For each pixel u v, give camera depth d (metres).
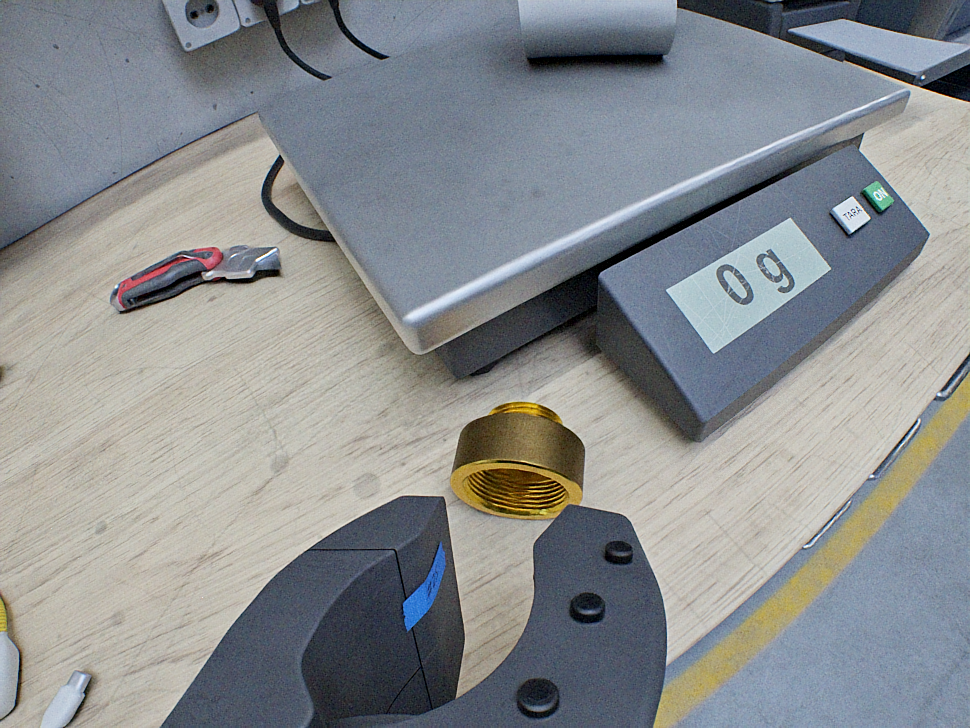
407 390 0.278
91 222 0.505
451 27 0.683
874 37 0.419
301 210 0.421
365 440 0.260
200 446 0.270
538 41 0.319
